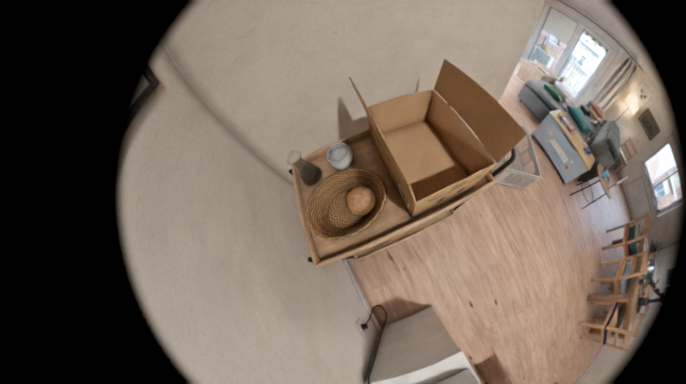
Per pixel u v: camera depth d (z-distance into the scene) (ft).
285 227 1.763
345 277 2.953
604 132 2.904
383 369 1.343
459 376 1.014
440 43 1.360
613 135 2.324
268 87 1.011
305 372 0.643
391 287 3.373
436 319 2.417
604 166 2.767
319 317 1.436
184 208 0.397
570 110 3.812
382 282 3.414
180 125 0.339
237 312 0.520
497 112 1.065
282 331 0.806
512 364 2.216
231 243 0.792
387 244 3.064
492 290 3.257
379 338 2.313
